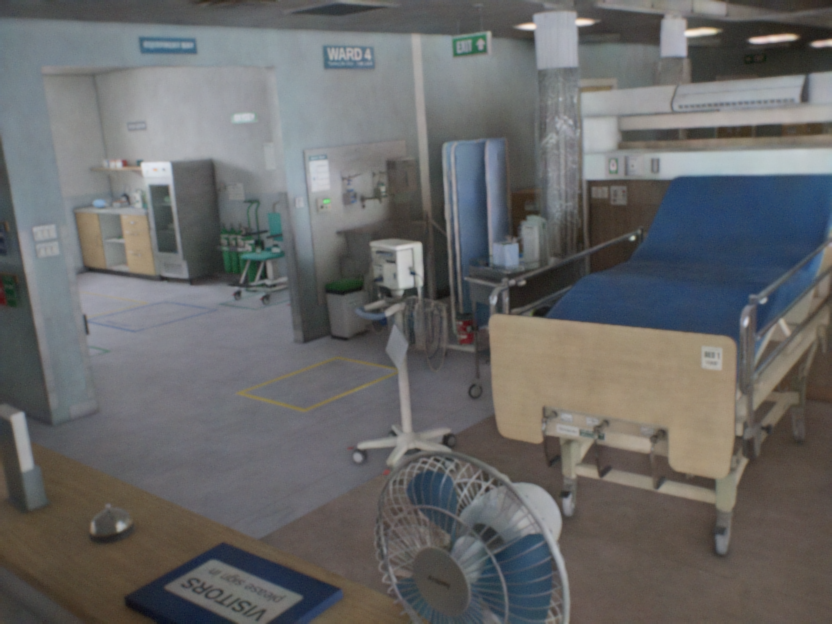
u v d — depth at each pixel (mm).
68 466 1982
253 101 9424
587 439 3401
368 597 1353
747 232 4300
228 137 9861
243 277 8954
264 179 9602
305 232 7006
